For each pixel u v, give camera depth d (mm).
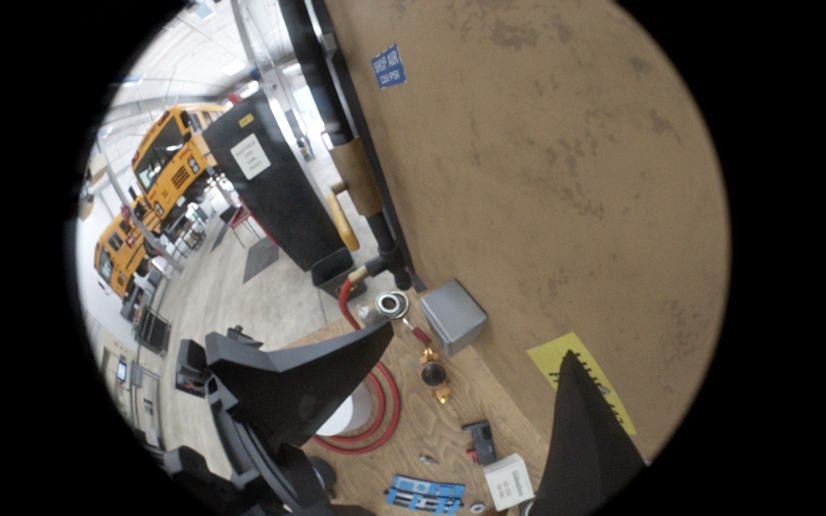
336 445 272
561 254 65
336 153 178
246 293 1953
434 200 161
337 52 125
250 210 1161
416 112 106
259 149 944
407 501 143
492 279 136
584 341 62
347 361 67
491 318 171
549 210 62
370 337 76
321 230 1616
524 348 130
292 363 52
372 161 243
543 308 90
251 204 1139
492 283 139
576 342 67
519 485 103
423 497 149
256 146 919
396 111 127
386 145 189
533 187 64
